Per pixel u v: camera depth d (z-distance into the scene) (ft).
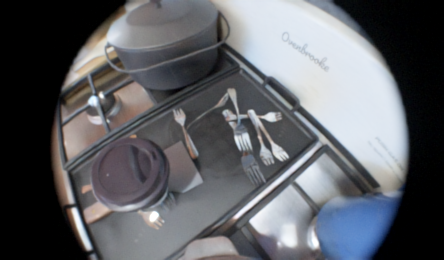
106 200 0.508
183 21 0.954
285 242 0.950
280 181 1.111
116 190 0.523
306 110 1.171
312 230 0.952
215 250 0.674
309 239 0.950
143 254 0.800
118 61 1.488
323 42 0.778
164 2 1.060
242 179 0.992
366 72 0.681
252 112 1.139
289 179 0.985
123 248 0.805
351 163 1.066
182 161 0.992
